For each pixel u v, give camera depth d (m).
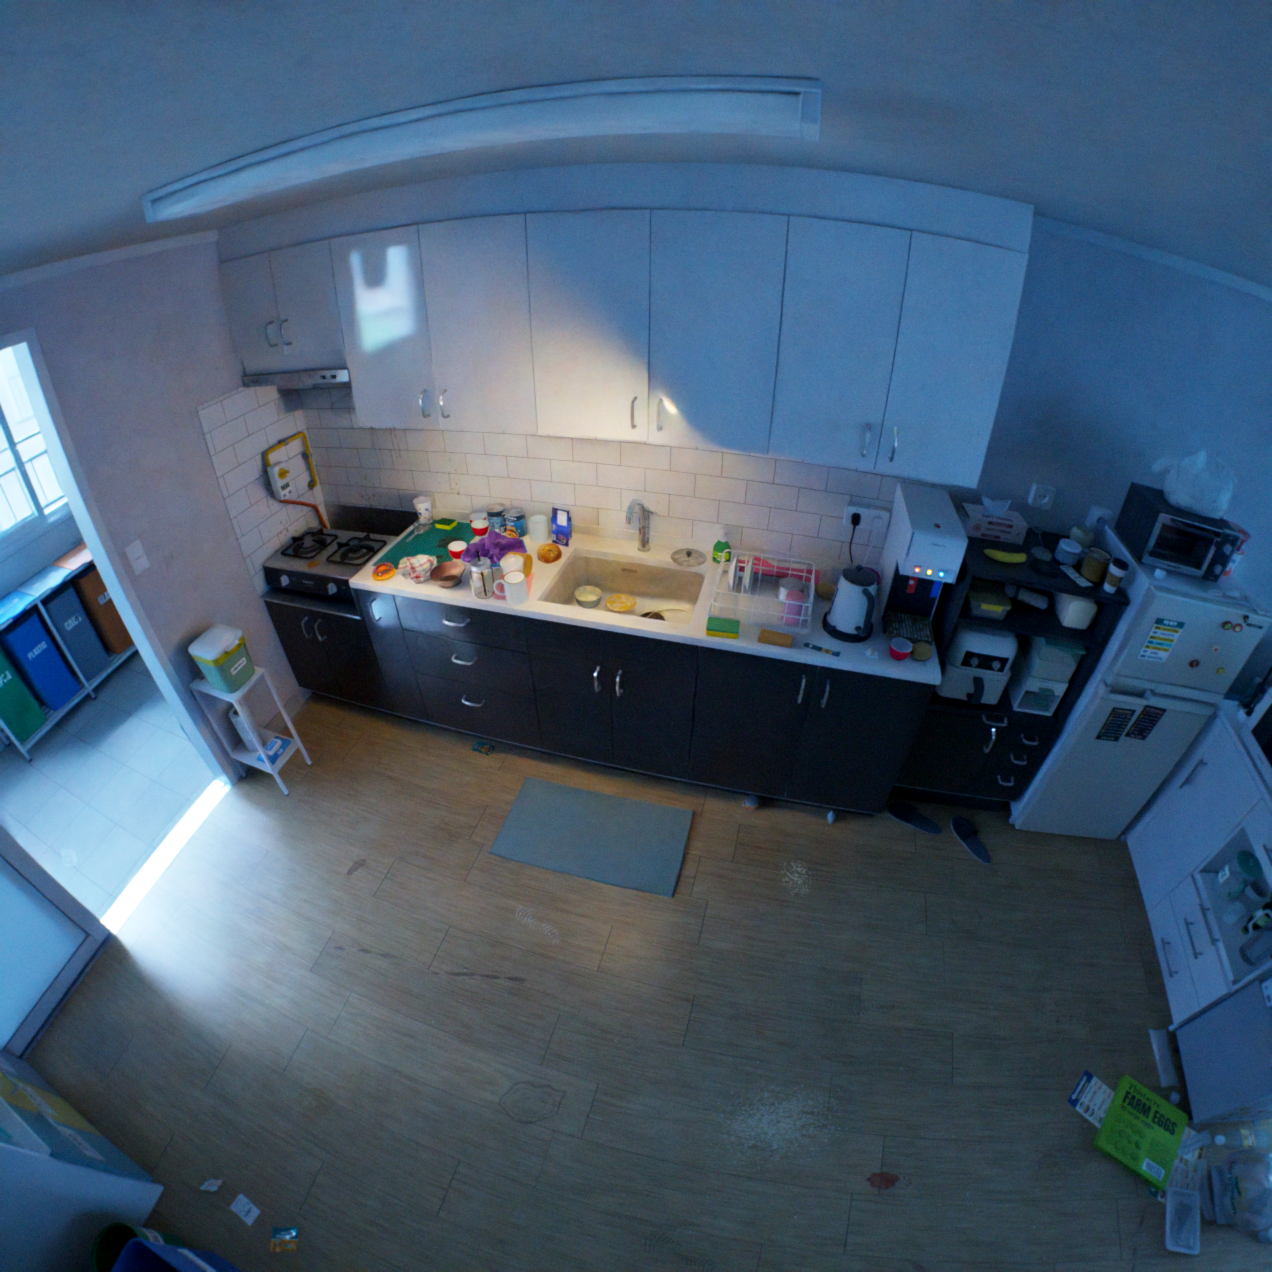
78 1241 0.804
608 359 1.792
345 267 1.775
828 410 1.713
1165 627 1.562
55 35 0.190
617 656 2.172
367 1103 1.476
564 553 2.447
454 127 0.636
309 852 2.232
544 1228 1.225
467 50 0.423
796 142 0.961
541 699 2.415
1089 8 0.218
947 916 2.030
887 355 1.566
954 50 0.352
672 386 1.796
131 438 1.710
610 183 1.479
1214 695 1.629
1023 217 1.235
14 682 2.339
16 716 2.360
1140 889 2.001
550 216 1.556
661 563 2.422
